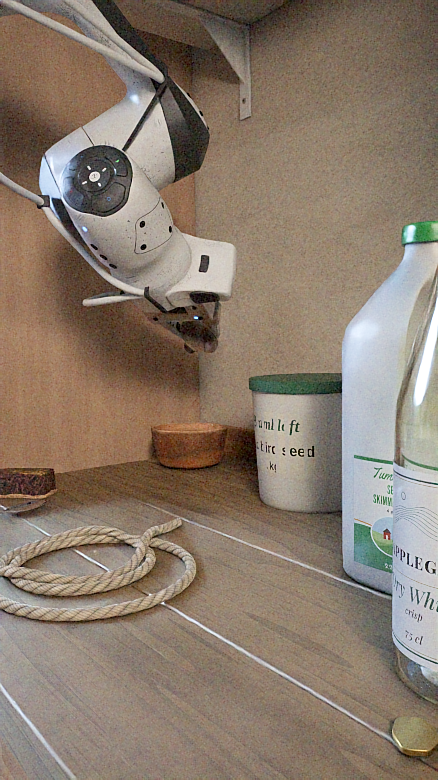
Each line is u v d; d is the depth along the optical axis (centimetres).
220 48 90.0
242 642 39.8
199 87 102.1
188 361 105.9
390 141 74.2
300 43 84.2
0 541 60.4
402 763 28.4
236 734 30.7
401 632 34.0
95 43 57.6
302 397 66.1
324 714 32.2
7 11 56.5
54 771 29.5
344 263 81.0
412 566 32.8
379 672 36.0
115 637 40.8
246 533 61.3
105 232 59.4
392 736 29.8
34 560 55.1
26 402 89.8
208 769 28.3
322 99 81.9
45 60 88.6
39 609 43.3
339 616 43.2
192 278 69.1
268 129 90.2
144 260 63.6
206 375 106.0
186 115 64.7
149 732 31.0
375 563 46.5
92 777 27.9
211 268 69.5
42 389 91.1
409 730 29.8
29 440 90.4
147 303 70.5
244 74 92.6
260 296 94.0
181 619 43.2
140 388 100.7
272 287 91.8
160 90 62.5
